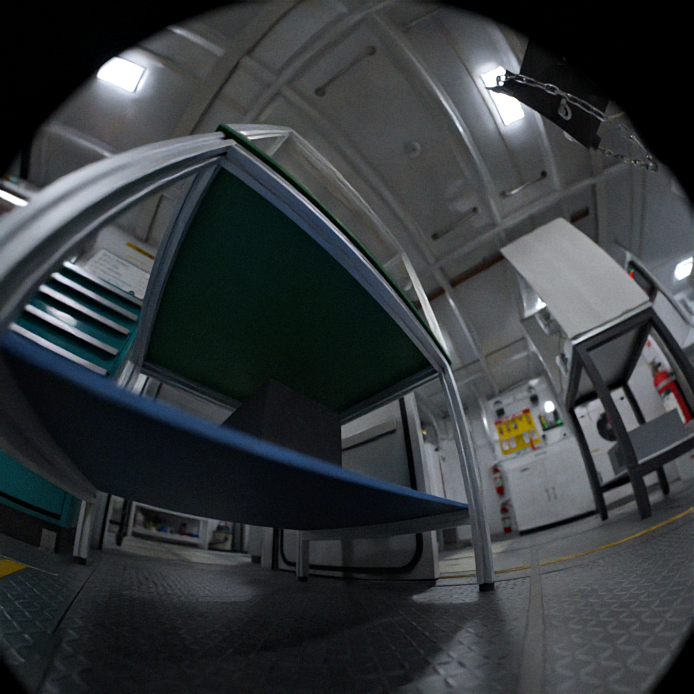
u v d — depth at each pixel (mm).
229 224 402
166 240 369
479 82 472
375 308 623
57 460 192
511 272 1541
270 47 385
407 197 1196
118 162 94
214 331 663
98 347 605
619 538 420
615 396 1587
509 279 1625
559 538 986
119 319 687
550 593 297
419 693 142
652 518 400
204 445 171
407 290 1848
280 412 531
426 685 153
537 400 2585
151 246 1268
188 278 498
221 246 443
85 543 409
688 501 281
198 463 209
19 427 99
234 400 986
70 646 94
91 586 277
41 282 73
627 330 662
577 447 1905
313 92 645
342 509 440
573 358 953
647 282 779
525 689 98
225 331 668
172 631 238
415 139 864
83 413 124
